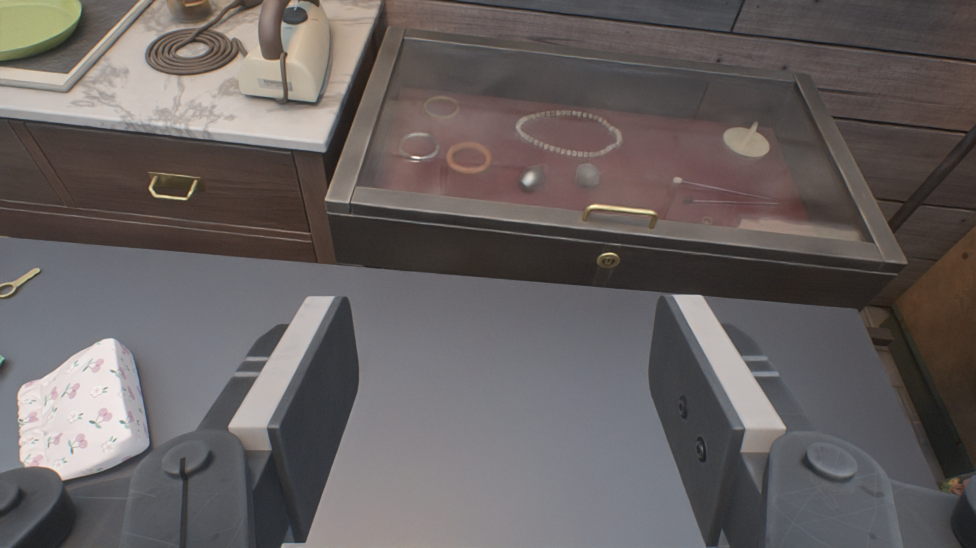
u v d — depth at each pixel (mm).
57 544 63
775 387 85
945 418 1425
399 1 1138
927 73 1170
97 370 573
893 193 1414
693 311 97
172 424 590
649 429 629
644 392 657
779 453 67
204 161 892
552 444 609
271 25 791
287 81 841
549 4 1121
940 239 1519
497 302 722
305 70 836
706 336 90
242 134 828
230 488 64
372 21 1055
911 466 625
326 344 94
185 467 65
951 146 1299
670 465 605
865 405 669
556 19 1142
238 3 1019
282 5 806
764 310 748
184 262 723
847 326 742
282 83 817
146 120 826
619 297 742
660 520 568
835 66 1174
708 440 81
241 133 827
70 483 546
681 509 576
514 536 548
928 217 1464
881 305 1747
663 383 103
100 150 891
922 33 1111
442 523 550
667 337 100
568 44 1180
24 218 1030
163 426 588
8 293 668
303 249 1038
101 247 727
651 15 1122
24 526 60
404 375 647
